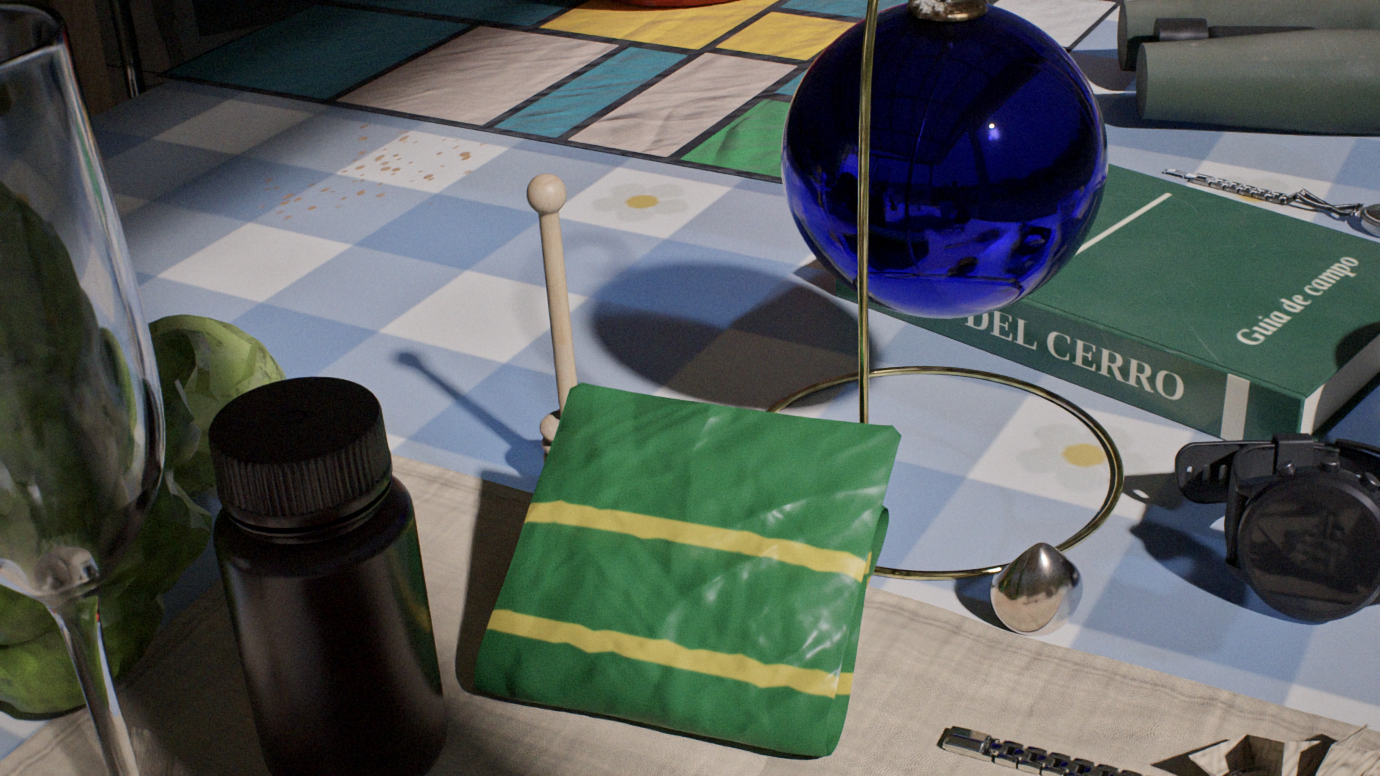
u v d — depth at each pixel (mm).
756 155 823
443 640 511
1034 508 560
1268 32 851
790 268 719
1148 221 684
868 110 459
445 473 591
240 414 417
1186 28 845
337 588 412
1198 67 811
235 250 758
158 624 479
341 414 415
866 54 454
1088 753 457
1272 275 639
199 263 748
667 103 888
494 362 659
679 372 647
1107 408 612
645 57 951
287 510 403
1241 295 626
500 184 808
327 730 431
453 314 695
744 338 668
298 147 861
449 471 592
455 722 479
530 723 478
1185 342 597
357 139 866
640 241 747
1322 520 487
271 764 448
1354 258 649
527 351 666
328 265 740
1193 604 512
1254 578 500
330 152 853
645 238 750
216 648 511
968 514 559
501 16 1026
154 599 477
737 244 741
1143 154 810
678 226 759
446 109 894
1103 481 572
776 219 761
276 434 408
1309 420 581
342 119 892
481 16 1028
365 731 434
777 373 643
